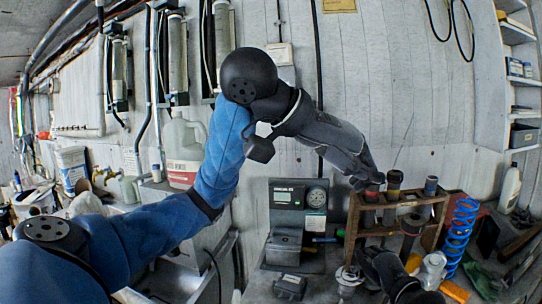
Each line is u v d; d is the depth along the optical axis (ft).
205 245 2.286
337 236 2.264
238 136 0.884
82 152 4.060
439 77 2.018
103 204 3.934
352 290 1.343
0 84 5.065
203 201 1.249
